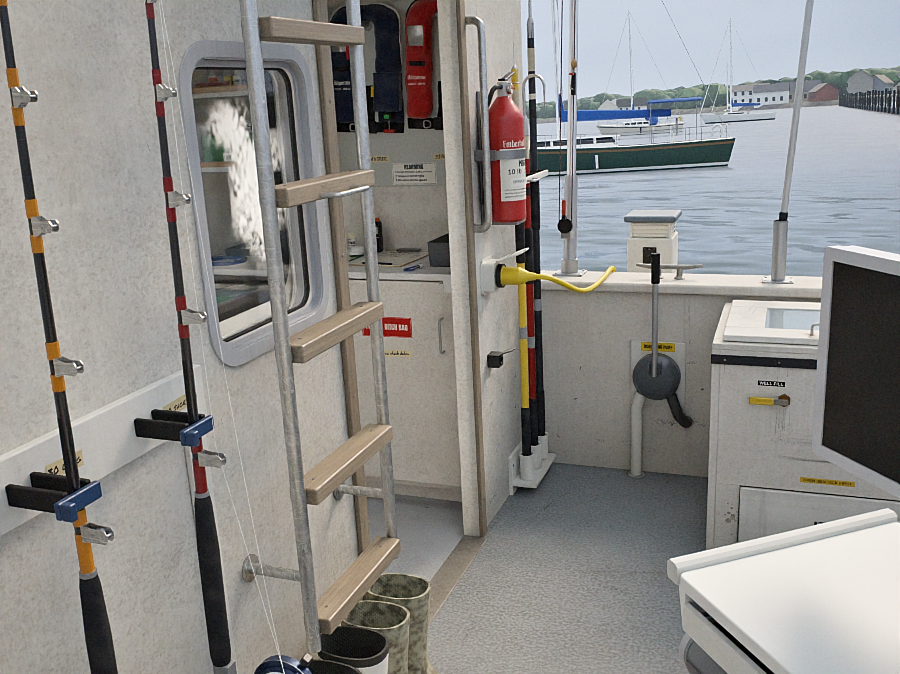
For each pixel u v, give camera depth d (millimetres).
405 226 3614
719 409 2803
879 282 1078
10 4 1149
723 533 2908
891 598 1118
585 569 2874
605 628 2552
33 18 1185
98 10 1297
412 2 3315
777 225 3216
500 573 2876
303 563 1683
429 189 3535
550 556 2966
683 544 2997
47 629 1262
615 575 2828
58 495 1125
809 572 1189
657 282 3246
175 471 1520
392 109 3419
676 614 2601
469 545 3058
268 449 1796
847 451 1169
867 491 2709
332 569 2083
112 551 1382
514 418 3454
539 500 3378
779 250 3234
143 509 1447
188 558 1565
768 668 1091
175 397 1483
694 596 1170
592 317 3493
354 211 3676
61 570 1283
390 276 3172
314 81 1896
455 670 2398
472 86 2824
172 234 1295
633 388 3495
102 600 1192
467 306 2902
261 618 1801
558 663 2405
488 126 2767
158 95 1241
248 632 1757
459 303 2909
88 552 1169
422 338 3195
